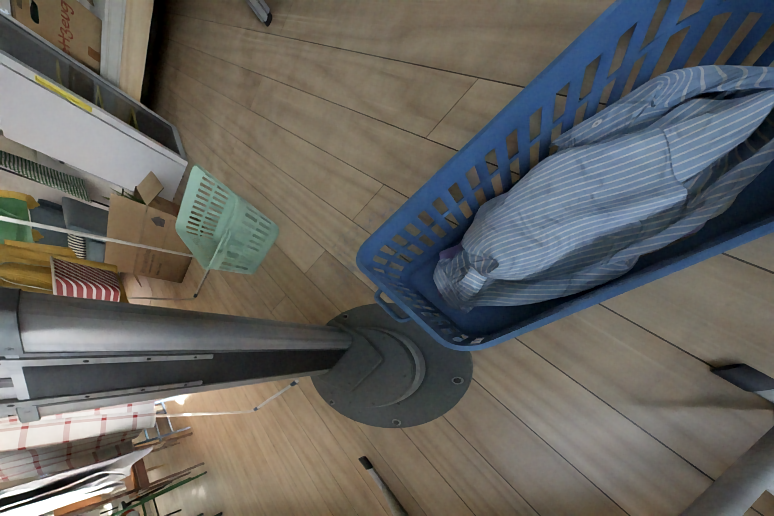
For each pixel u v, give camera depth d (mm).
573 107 361
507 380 542
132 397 335
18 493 419
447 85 577
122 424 553
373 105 705
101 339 245
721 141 268
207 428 1740
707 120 268
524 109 341
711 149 274
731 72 282
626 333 424
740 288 350
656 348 404
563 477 493
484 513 594
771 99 247
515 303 460
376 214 726
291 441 1090
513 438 543
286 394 1088
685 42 313
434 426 659
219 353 366
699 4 355
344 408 811
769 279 336
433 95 598
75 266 678
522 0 479
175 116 1694
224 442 1566
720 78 287
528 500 534
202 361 358
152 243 1474
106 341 250
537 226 360
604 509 458
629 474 434
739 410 358
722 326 362
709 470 379
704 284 369
